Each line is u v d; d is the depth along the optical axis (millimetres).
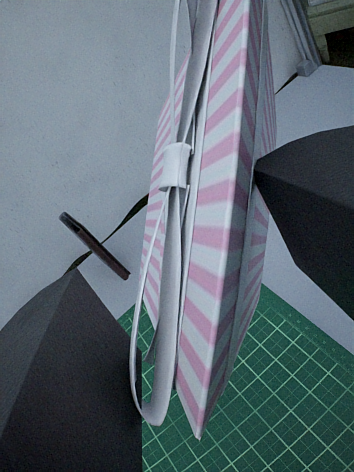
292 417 279
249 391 317
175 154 63
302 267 67
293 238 61
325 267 50
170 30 533
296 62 691
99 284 545
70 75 487
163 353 62
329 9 2101
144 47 515
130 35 495
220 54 55
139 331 438
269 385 312
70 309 56
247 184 57
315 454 246
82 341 53
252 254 84
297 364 312
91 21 458
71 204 562
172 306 61
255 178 64
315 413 271
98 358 55
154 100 563
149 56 526
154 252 114
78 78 494
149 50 522
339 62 2351
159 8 507
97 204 592
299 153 55
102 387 50
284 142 557
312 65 662
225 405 319
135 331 53
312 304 350
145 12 496
